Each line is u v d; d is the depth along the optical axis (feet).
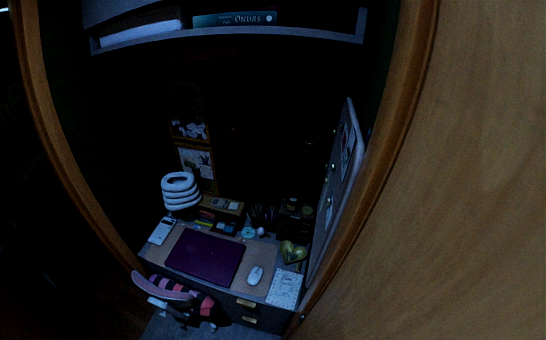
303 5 1.137
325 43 1.989
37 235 5.238
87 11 1.214
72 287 4.236
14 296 1.736
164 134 3.390
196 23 1.346
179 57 1.741
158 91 2.887
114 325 3.803
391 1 0.698
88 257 5.250
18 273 2.294
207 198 3.853
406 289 0.381
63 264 4.738
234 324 4.462
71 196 1.964
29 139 5.436
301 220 3.222
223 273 3.026
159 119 3.218
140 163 3.046
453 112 0.326
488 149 0.218
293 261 3.253
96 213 2.241
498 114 0.191
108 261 5.326
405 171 0.545
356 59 1.791
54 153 1.574
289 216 3.233
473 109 0.258
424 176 0.430
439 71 0.377
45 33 0.947
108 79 2.057
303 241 3.542
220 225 3.836
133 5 1.177
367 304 0.565
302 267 3.280
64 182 1.835
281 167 3.165
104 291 4.506
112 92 2.189
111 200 2.544
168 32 1.368
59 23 1.053
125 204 2.840
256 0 1.156
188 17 1.447
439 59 0.371
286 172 3.197
